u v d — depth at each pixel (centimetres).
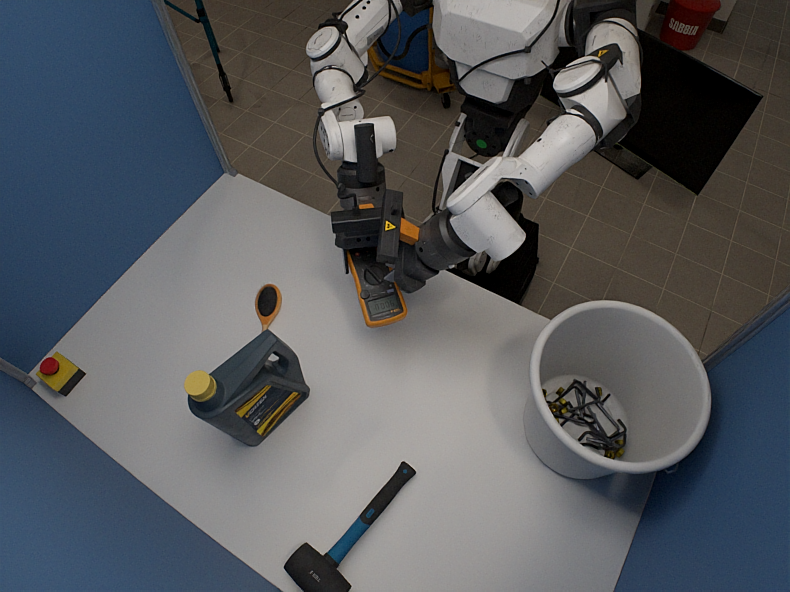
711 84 187.7
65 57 89.7
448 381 109.3
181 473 100.3
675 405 85.1
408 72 261.4
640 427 96.4
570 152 72.0
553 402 103.9
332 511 95.9
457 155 132.0
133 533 60.1
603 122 72.1
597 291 203.4
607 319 89.4
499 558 90.5
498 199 76.7
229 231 133.1
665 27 287.2
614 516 93.5
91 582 37.9
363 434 103.7
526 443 101.6
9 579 29.2
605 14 84.5
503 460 100.0
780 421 61.0
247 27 314.4
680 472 85.4
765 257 209.6
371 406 106.8
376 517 92.5
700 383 78.9
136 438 104.3
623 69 73.5
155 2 99.2
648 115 218.7
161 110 115.3
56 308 112.7
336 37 95.8
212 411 83.6
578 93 72.6
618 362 98.0
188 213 136.9
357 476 99.3
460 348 113.3
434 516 94.9
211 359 113.6
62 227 105.4
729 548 57.9
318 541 93.1
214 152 137.3
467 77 109.7
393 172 241.4
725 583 54.8
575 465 85.6
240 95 277.1
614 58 71.2
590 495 95.8
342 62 98.8
